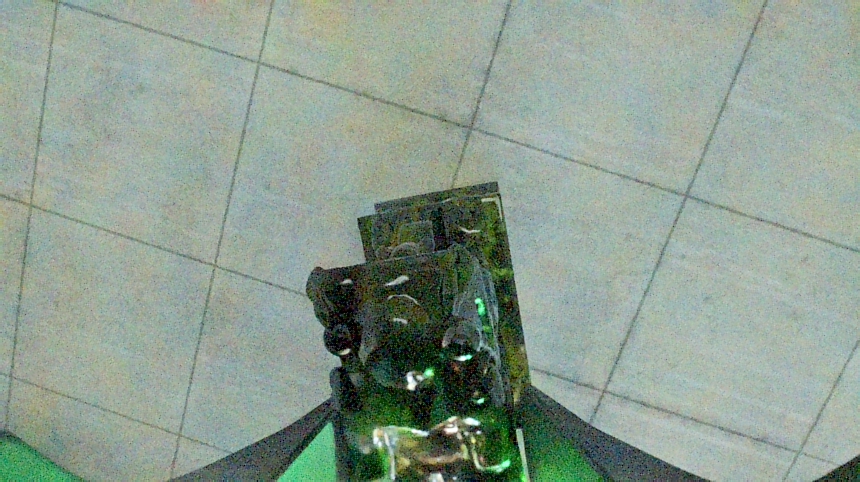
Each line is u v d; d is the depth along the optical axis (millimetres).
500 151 207
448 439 112
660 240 208
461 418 104
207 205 223
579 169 205
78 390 248
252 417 242
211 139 216
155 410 246
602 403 225
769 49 190
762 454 223
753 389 217
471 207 170
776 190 200
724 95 195
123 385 245
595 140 202
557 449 102
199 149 218
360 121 209
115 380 245
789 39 189
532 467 127
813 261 204
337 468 115
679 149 200
